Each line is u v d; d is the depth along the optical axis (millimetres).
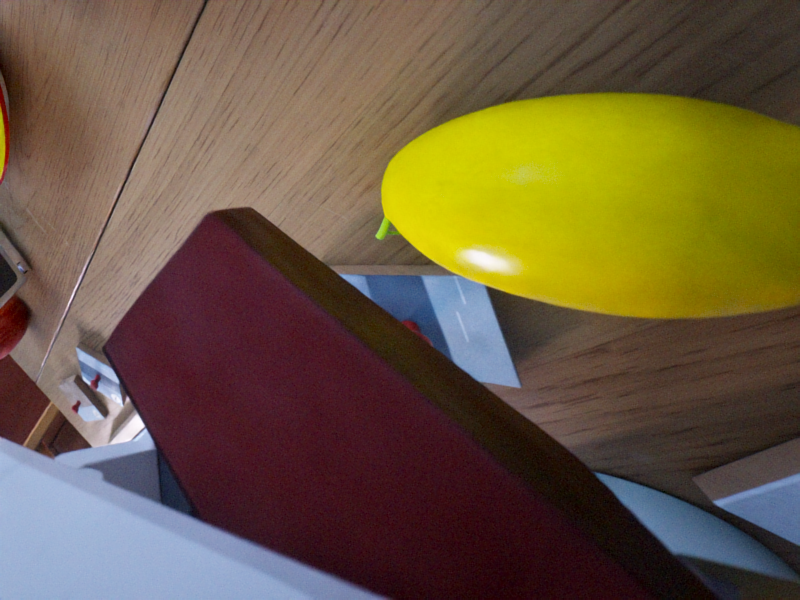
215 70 157
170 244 216
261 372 52
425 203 91
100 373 321
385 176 111
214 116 166
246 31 143
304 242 162
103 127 213
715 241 55
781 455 97
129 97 192
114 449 67
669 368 106
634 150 61
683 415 108
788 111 80
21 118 262
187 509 61
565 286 71
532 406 131
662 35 86
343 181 142
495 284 85
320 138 141
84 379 348
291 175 154
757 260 53
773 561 102
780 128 55
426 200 91
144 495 63
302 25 130
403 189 99
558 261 69
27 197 300
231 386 54
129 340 69
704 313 61
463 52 108
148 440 71
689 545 105
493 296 126
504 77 104
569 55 95
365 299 74
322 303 52
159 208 210
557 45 96
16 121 267
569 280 70
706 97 85
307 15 128
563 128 70
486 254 80
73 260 292
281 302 52
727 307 58
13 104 261
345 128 135
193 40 158
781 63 78
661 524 110
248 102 154
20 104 256
